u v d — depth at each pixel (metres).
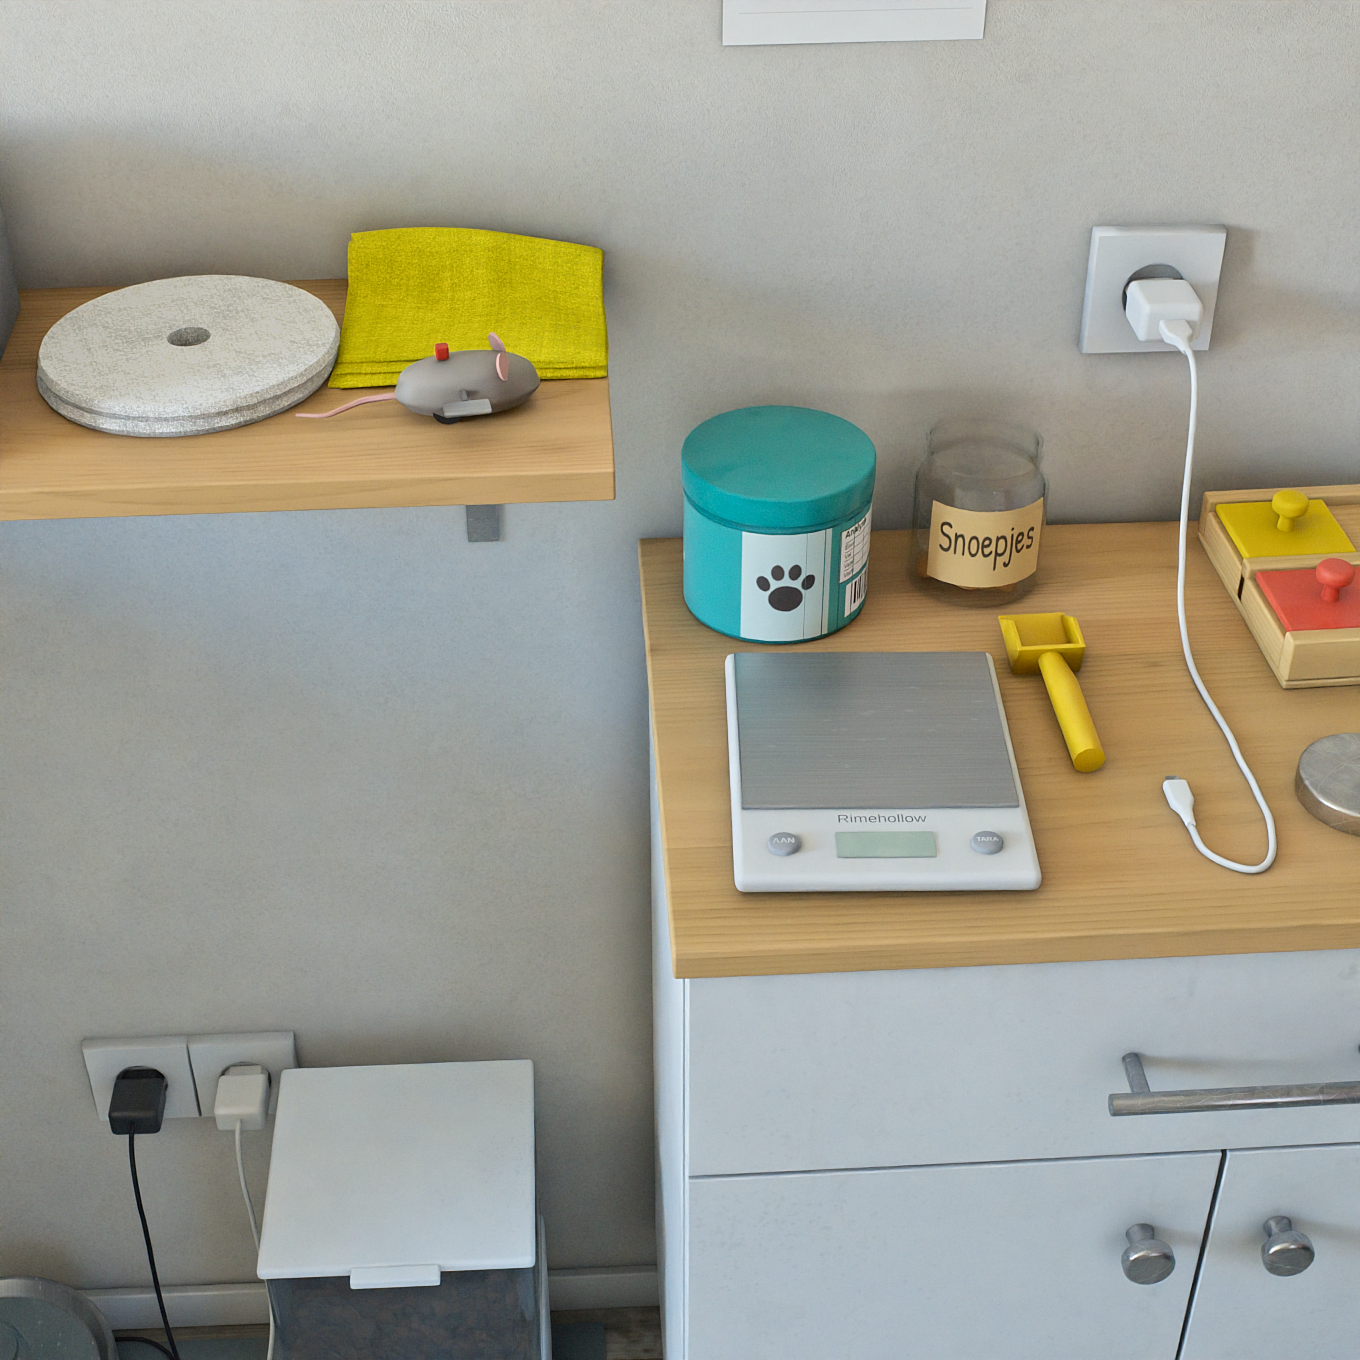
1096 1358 1.249
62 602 1.359
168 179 1.197
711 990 1.052
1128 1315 1.226
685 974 1.035
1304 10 1.176
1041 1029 1.082
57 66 1.155
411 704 1.423
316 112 1.179
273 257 1.229
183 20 1.144
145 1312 1.764
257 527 1.335
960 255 1.253
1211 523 1.308
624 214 1.226
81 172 1.191
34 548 1.334
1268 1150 1.149
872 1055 1.086
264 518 1.331
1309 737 1.165
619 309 1.261
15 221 1.206
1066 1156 1.141
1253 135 1.219
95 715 1.413
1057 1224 1.174
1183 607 1.233
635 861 1.515
